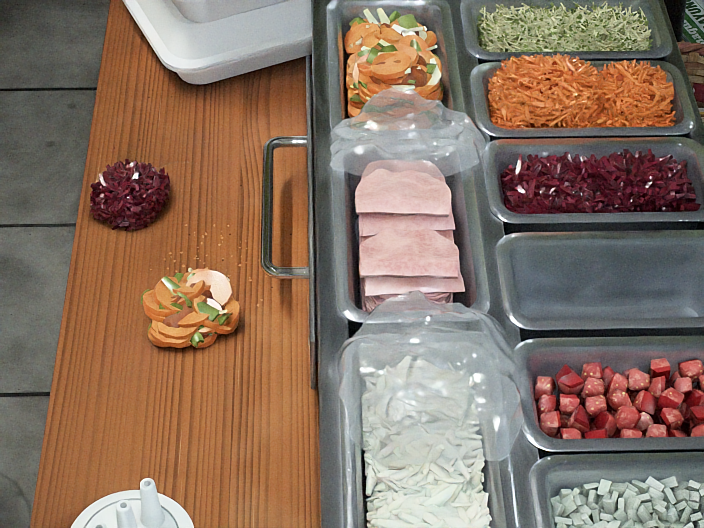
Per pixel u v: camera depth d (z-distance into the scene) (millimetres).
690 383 948
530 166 1099
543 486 877
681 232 1038
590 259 1041
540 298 1064
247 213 1234
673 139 1112
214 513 1014
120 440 1059
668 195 1063
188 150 1293
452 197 1101
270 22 1335
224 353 1121
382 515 857
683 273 1053
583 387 951
